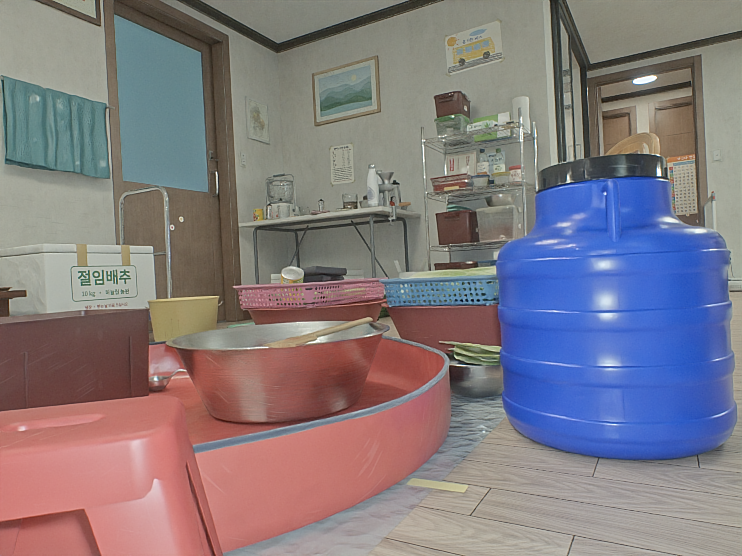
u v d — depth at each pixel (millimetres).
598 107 5243
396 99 3869
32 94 2592
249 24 3974
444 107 3372
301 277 1766
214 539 498
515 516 642
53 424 429
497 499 691
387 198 3399
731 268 4627
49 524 520
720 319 791
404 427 759
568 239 815
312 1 3687
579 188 863
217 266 3859
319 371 1064
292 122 4341
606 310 780
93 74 2952
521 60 3420
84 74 2906
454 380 1218
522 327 878
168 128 3545
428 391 834
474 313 1485
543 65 3354
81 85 2888
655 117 5982
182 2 3525
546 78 3347
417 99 3787
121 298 2547
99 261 2454
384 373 1458
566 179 885
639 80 5517
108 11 3037
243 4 3680
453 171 3551
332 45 4127
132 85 3316
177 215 3561
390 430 732
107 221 2990
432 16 3712
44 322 1091
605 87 5828
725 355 807
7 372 1027
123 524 362
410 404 777
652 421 767
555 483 732
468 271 1645
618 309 774
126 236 3217
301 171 4311
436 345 1562
